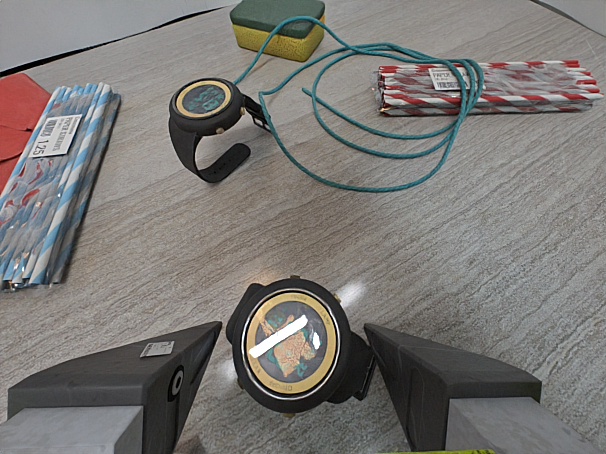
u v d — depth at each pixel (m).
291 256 0.164
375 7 0.303
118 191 0.191
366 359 0.111
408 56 0.258
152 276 0.161
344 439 0.122
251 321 0.092
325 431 0.123
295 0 0.252
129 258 0.167
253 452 0.120
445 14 0.292
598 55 0.250
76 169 0.179
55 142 0.188
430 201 0.180
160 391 0.053
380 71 0.220
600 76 0.236
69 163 0.182
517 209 0.175
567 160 0.193
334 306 0.094
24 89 0.224
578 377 0.131
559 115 0.215
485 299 0.149
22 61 0.267
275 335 0.090
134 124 0.223
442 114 0.219
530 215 0.173
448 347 0.079
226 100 0.146
